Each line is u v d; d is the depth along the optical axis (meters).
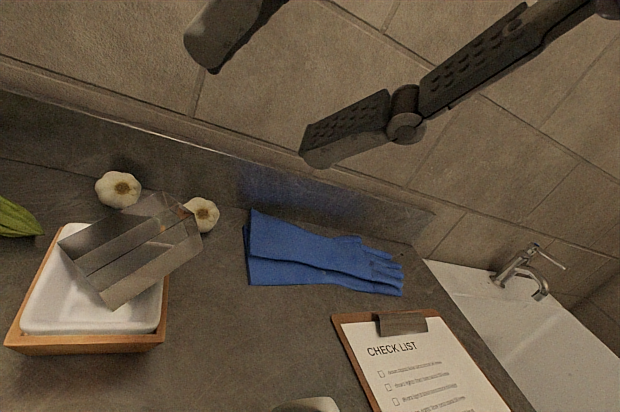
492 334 0.870
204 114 0.422
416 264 0.630
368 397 0.328
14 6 0.310
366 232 0.627
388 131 0.095
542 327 0.942
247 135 0.457
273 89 0.426
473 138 0.577
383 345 0.397
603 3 0.058
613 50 0.540
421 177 0.602
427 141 0.553
